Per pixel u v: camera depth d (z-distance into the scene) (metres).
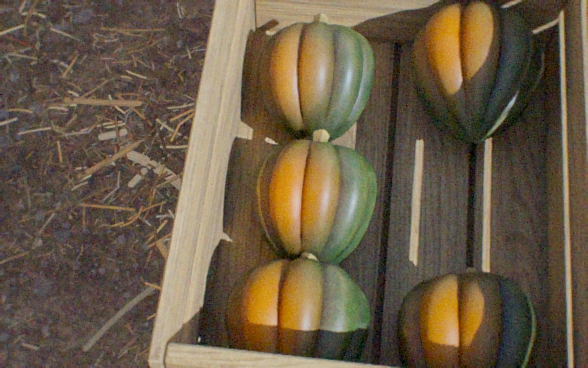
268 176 0.830
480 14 0.867
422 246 0.891
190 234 0.691
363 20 0.973
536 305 0.865
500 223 0.903
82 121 2.031
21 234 1.905
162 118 2.036
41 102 2.052
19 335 1.806
